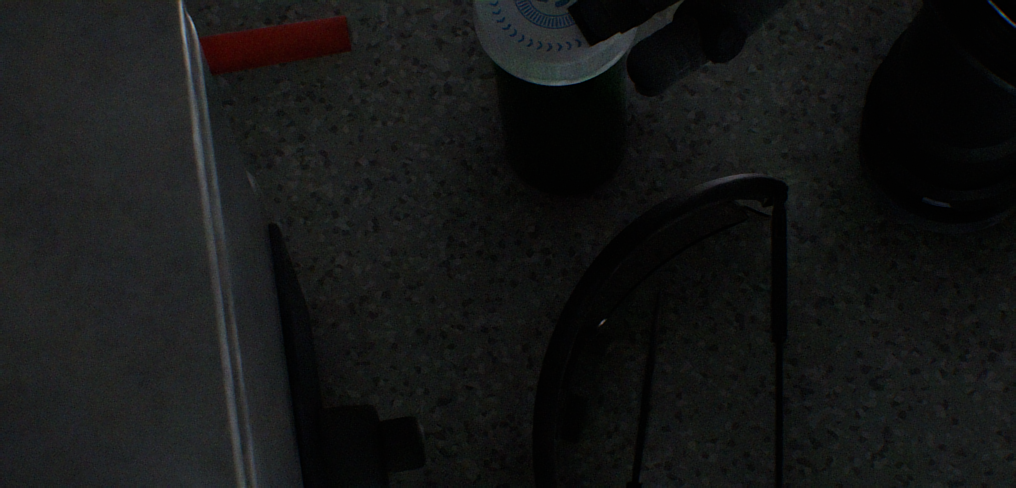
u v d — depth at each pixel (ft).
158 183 1.972
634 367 2.693
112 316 1.937
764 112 2.782
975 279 2.707
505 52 2.445
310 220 2.765
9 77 2.008
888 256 2.720
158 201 1.967
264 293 2.252
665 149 2.773
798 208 2.743
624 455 2.661
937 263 2.715
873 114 2.669
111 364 1.924
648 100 2.793
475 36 2.829
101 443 1.904
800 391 2.675
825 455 2.651
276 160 2.791
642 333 2.705
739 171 2.761
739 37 2.270
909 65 2.534
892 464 2.645
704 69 2.803
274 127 2.804
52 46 2.015
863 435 2.656
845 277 2.715
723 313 2.708
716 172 2.762
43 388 1.921
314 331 2.723
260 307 2.188
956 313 2.696
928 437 2.652
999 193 2.637
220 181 2.015
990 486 2.632
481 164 2.778
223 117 2.134
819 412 2.667
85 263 1.953
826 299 2.708
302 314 2.529
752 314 2.706
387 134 2.795
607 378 2.690
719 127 2.779
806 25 2.814
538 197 2.762
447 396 2.692
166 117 1.990
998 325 2.689
